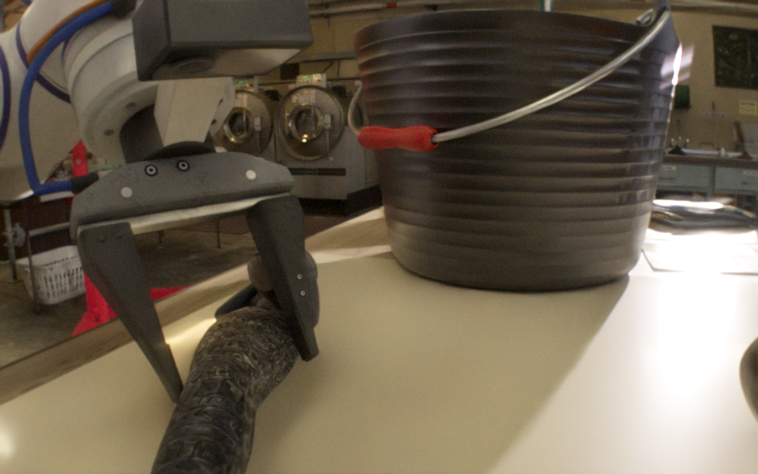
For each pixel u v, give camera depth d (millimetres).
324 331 407
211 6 213
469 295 481
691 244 639
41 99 345
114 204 264
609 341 365
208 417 191
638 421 259
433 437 262
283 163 6665
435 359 354
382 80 497
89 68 283
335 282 530
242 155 316
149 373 334
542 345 367
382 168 546
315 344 292
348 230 784
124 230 265
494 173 448
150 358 254
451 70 438
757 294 434
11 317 3111
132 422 273
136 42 234
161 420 277
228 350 245
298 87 6364
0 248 4482
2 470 214
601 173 439
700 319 390
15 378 316
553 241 455
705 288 464
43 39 298
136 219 278
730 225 738
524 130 429
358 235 749
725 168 3243
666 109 463
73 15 283
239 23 220
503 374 327
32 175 257
